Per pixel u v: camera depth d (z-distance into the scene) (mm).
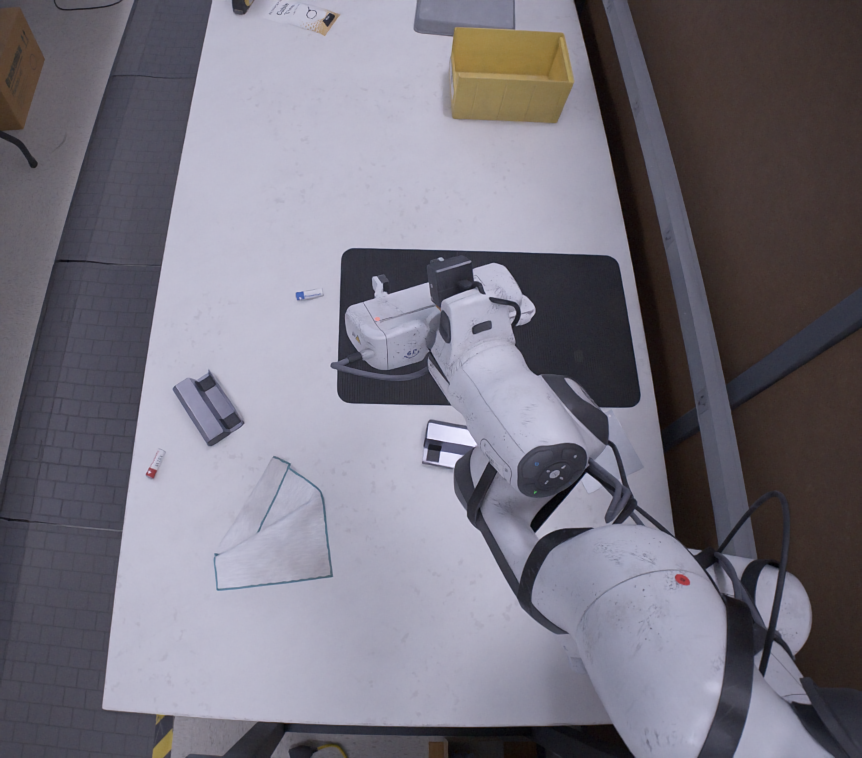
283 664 961
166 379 1157
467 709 930
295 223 1291
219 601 1000
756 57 934
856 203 734
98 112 2547
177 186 1332
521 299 742
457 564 1021
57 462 1949
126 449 1976
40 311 2182
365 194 1318
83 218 2314
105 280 2218
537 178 1333
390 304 746
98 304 2179
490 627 980
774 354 883
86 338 2124
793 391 851
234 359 1172
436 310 718
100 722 1652
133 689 944
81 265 2232
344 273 1239
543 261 1247
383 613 992
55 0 2864
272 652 968
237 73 1465
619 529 490
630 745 388
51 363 2079
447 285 678
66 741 1630
